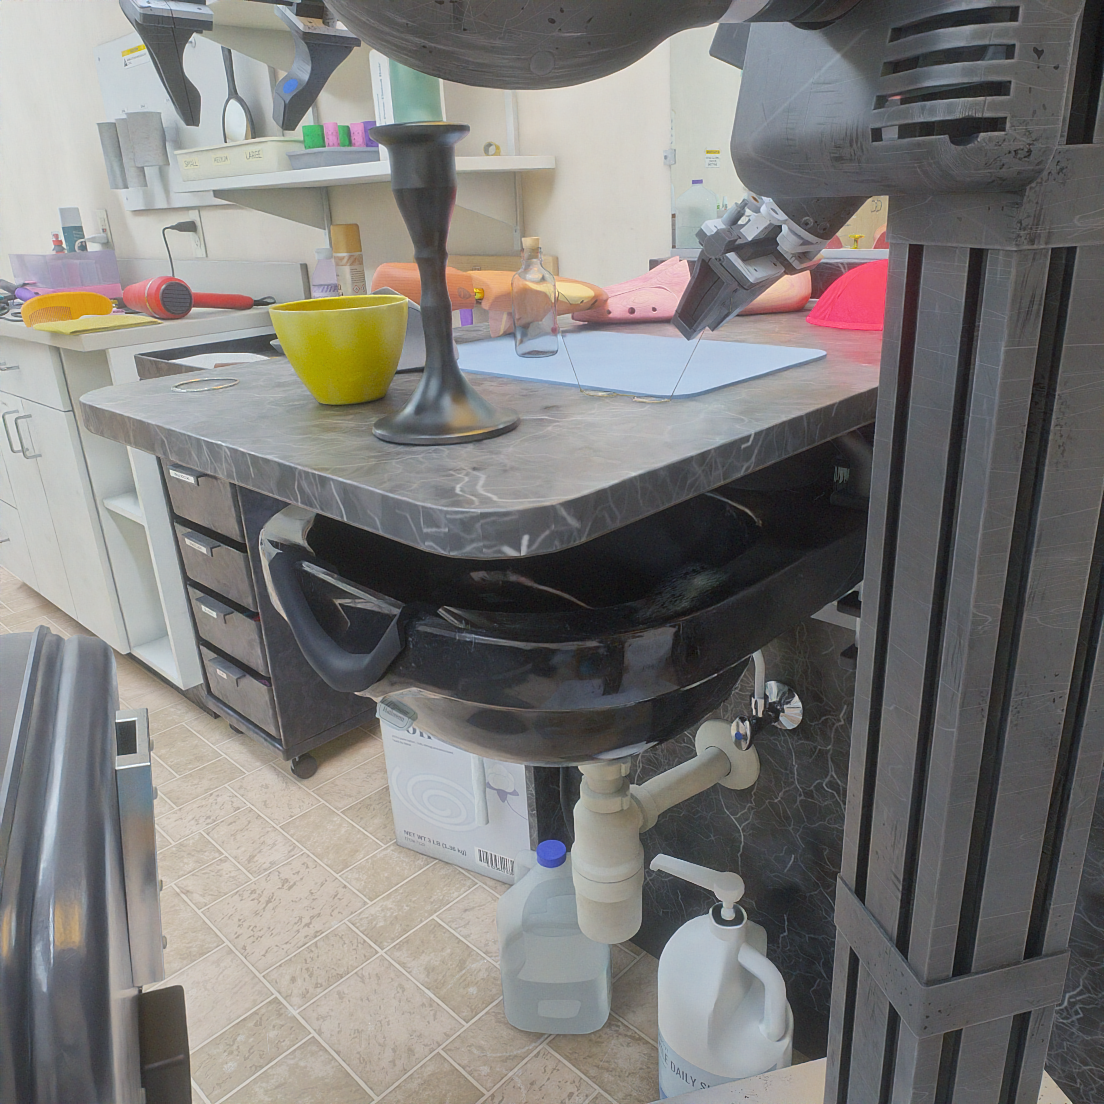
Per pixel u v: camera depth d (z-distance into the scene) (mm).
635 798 1041
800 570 702
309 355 652
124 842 450
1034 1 193
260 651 1733
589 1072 1216
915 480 301
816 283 1146
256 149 1557
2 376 2242
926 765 327
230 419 653
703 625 628
